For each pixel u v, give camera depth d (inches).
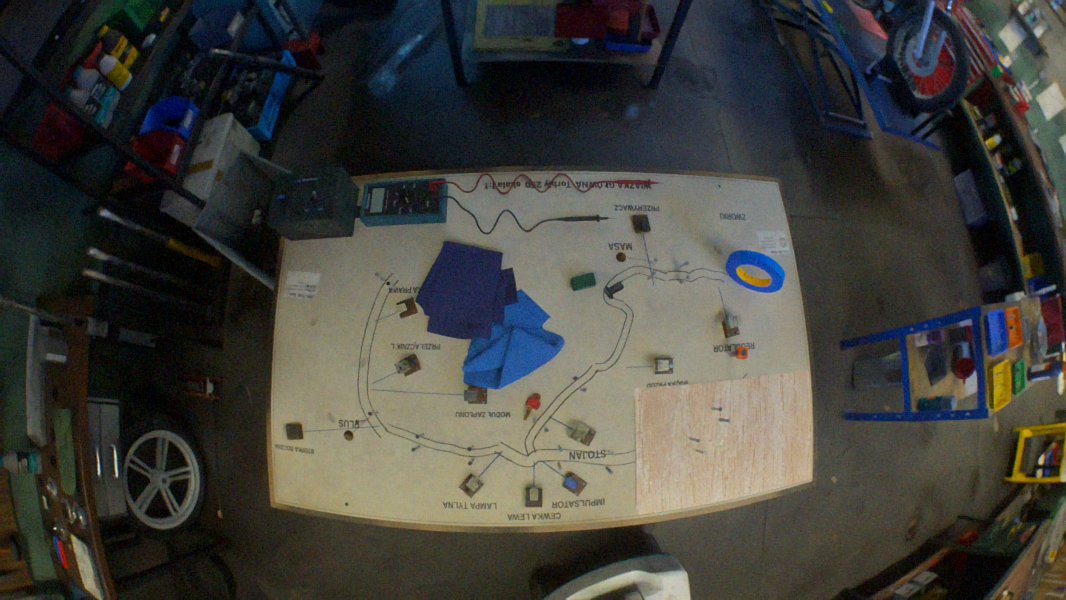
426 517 26.69
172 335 47.02
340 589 50.47
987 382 26.57
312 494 26.74
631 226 32.43
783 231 32.62
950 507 50.46
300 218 28.02
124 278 50.96
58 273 33.47
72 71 25.99
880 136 74.80
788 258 32.00
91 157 38.83
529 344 28.92
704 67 76.39
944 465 53.68
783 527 53.39
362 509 26.65
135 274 54.16
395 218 30.85
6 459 14.41
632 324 30.46
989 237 69.41
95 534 21.34
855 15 60.14
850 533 51.97
